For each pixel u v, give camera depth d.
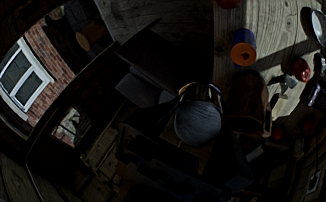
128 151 0.077
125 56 0.907
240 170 0.076
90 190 1.436
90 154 1.821
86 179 1.514
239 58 0.241
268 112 0.305
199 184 0.065
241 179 0.073
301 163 0.329
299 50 0.177
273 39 0.221
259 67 0.308
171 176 0.071
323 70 0.106
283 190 0.343
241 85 0.304
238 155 0.090
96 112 1.985
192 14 1.028
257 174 0.937
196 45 1.289
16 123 1.567
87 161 1.678
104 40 2.024
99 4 1.389
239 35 0.237
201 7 0.928
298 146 0.326
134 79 1.497
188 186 0.068
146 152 0.078
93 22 1.668
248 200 0.599
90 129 1.932
